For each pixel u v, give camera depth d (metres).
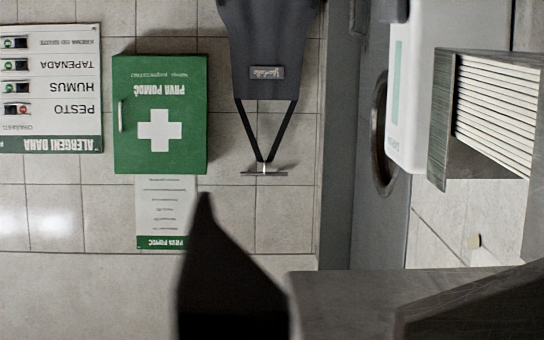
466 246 0.847
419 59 0.691
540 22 0.632
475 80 0.522
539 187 0.390
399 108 0.741
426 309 0.191
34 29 2.033
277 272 2.299
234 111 2.156
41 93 2.083
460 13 0.682
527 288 0.188
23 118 2.098
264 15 2.013
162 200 2.207
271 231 2.262
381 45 1.742
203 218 0.158
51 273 2.248
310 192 2.238
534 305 0.190
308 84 2.150
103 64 2.090
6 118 2.094
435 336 0.190
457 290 0.196
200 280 0.121
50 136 2.119
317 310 0.225
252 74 2.051
